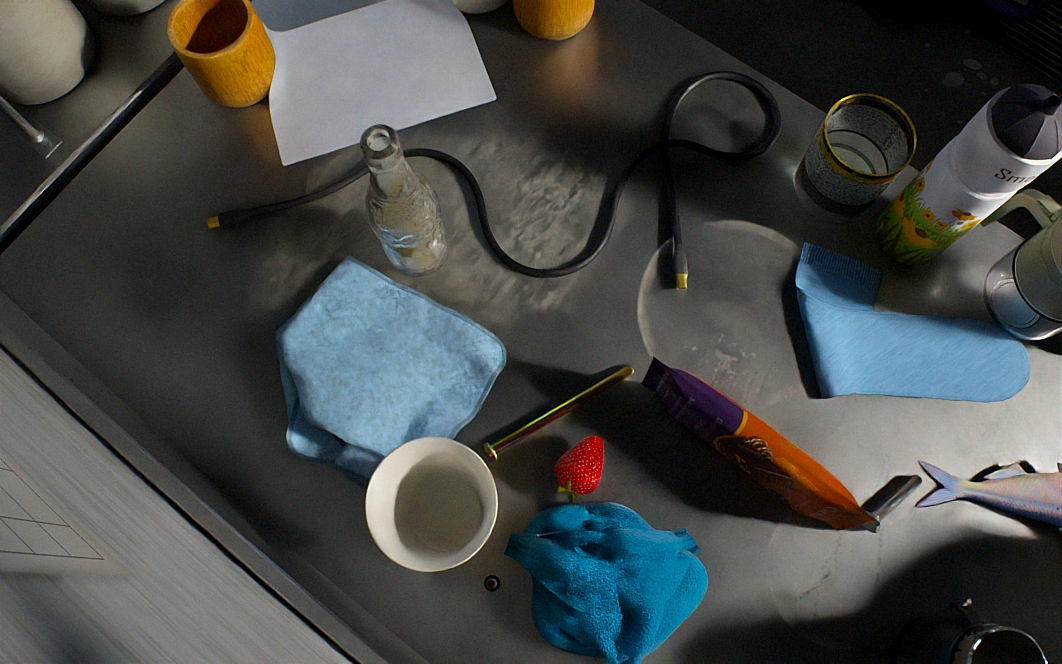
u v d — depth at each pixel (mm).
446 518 636
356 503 646
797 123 755
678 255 701
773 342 687
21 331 605
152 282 706
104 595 328
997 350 681
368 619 592
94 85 772
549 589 590
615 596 579
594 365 681
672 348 686
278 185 736
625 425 665
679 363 682
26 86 732
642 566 585
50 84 743
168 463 577
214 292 703
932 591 621
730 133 751
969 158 562
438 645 611
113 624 308
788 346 686
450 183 736
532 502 646
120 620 317
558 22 750
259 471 654
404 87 767
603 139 749
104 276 708
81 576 327
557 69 774
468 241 717
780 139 749
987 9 1862
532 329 691
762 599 621
